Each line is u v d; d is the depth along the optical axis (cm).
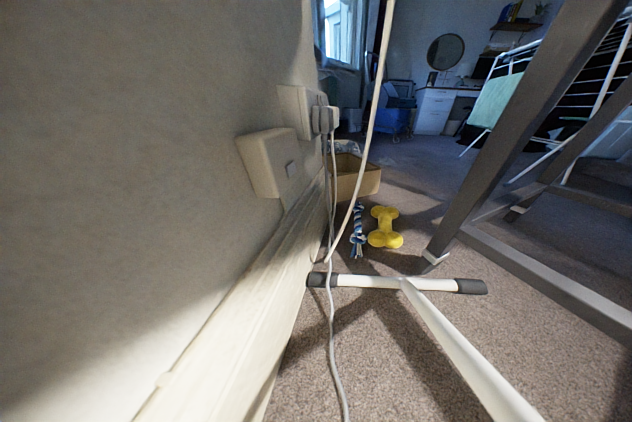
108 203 7.6
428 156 136.1
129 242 8.4
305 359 24.7
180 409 10.7
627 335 15.8
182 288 11.3
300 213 30.2
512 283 37.5
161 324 10.2
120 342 8.4
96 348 7.6
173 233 10.5
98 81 7.0
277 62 20.5
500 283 37.3
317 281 33.2
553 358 26.2
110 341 8.1
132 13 7.8
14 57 5.3
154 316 9.8
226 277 15.2
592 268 42.3
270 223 22.2
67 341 6.8
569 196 44.5
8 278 5.5
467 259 43.0
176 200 10.5
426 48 228.6
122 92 7.7
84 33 6.6
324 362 24.5
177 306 11.1
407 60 237.1
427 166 111.9
